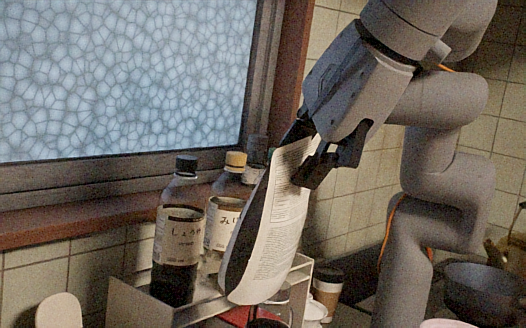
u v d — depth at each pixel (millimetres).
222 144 1205
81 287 920
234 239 700
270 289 731
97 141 973
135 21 974
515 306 1290
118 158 998
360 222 1574
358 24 613
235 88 1196
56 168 912
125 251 971
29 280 846
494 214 1810
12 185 863
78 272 909
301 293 1101
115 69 966
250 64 1205
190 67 1090
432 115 917
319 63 664
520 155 1753
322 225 1428
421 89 912
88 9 904
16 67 839
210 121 1163
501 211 1798
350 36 625
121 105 992
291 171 682
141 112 1028
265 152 1272
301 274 1089
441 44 588
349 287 1583
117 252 958
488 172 1037
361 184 1529
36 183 892
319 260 1422
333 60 639
